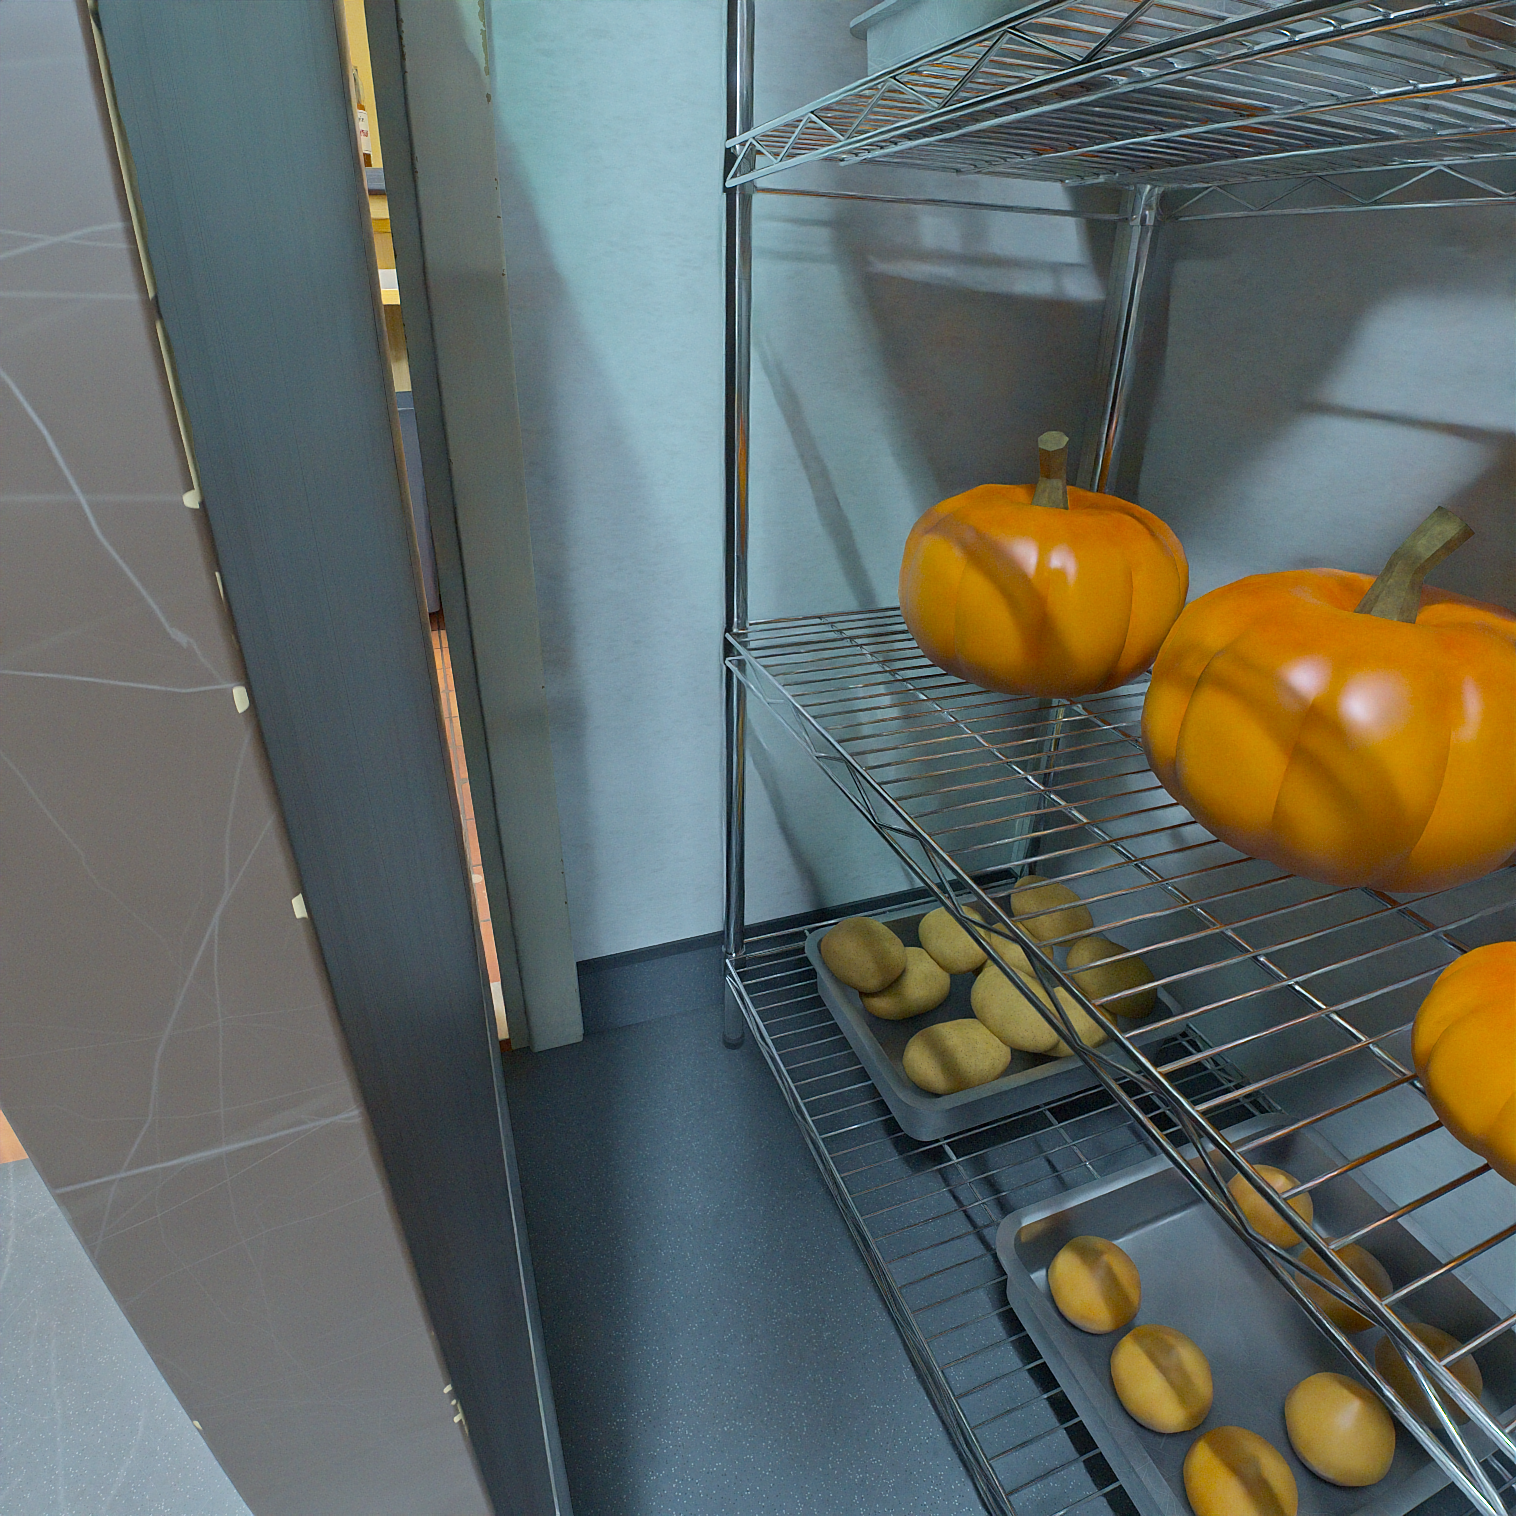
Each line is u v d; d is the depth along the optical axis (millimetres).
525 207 705
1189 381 837
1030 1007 824
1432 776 402
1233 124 494
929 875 1210
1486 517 607
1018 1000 830
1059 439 661
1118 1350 597
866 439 898
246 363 108
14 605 77
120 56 67
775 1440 709
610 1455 696
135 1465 669
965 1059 823
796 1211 900
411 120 640
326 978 106
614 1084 1045
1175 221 798
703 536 884
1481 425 600
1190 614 532
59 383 71
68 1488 649
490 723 877
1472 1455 250
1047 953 969
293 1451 143
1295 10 236
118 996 97
